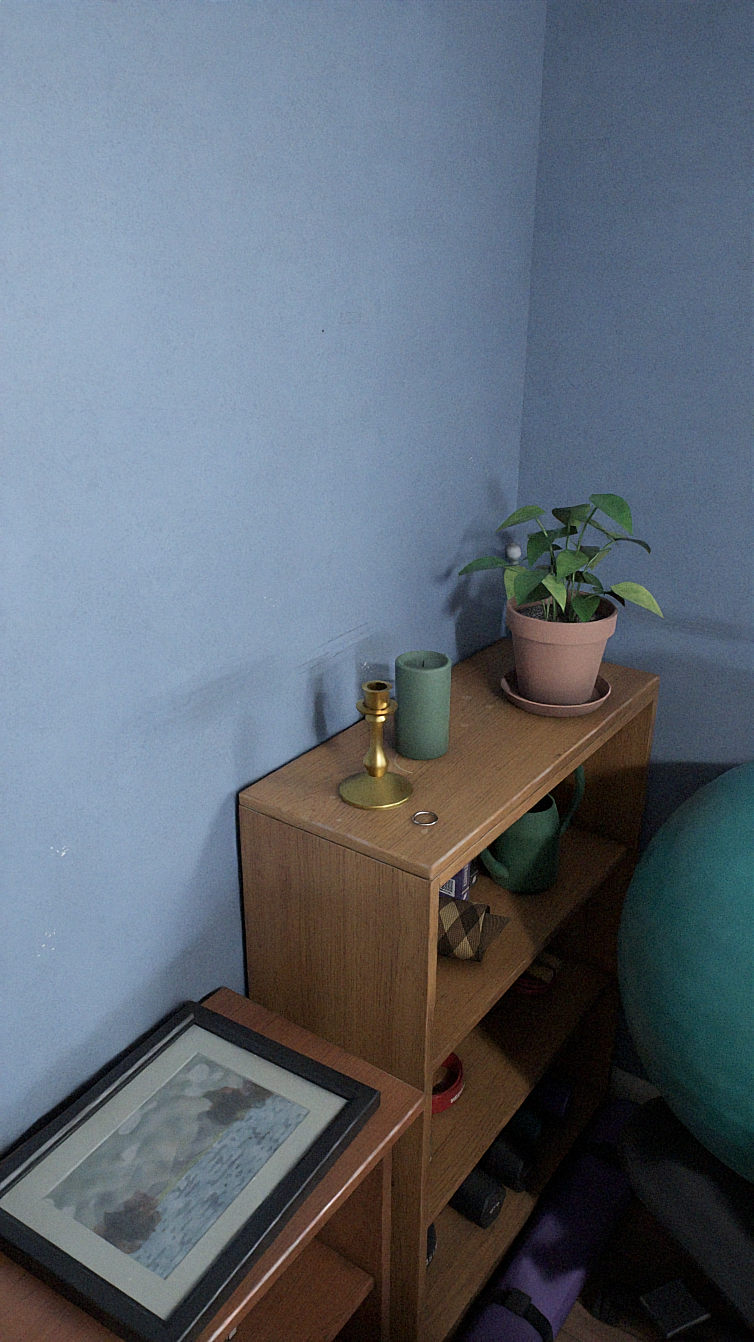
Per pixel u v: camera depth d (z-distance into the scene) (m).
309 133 1.097
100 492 0.979
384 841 1.136
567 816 1.655
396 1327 1.402
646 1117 1.362
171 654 1.110
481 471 1.570
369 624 1.414
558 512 1.440
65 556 0.963
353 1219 1.249
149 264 0.964
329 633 1.341
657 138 1.388
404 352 1.333
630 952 1.200
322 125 1.111
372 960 1.190
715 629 1.560
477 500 1.581
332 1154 1.041
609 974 1.800
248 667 1.222
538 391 1.606
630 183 1.427
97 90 0.876
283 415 1.168
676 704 1.638
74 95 0.860
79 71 0.858
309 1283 1.254
